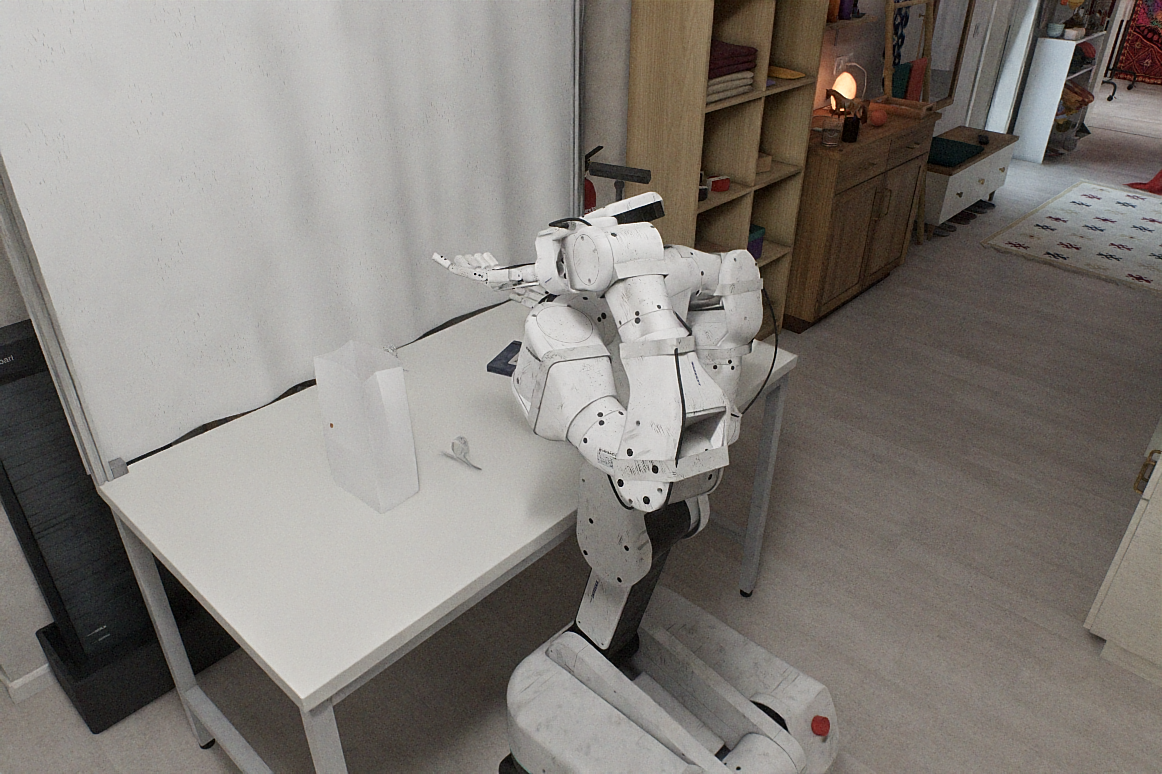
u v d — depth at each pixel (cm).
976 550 268.5
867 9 418.1
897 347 386.0
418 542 149.2
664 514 152.7
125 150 149.3
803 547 269.2
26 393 184.0
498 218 221.5
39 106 136.5
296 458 170.4
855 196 372.6
